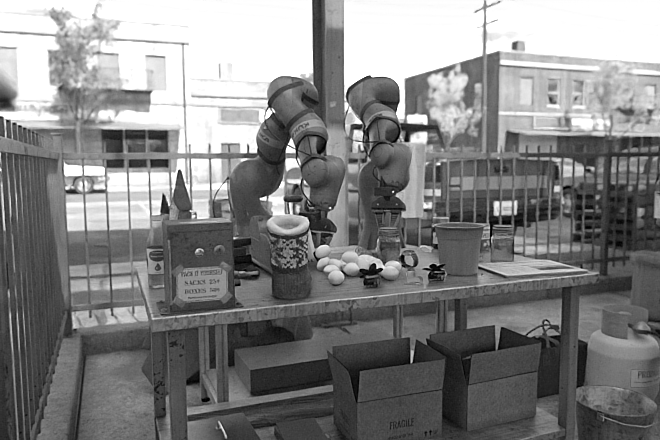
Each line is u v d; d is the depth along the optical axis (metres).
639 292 3.873
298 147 2.098
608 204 5.002
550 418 2.005
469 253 1.816
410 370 1.800
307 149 2.069
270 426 1.960
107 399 2.802
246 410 2.089
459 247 1.811
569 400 1.917
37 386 2.003
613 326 2.601
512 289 1.738
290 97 2.163
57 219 3.115
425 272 1.895
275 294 1.541
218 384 2.260
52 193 2.982
